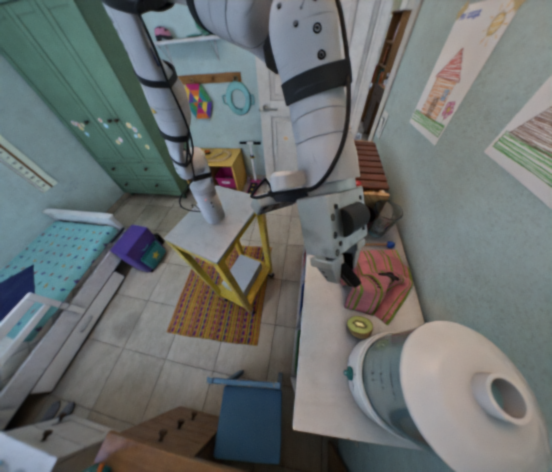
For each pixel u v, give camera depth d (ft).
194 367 4.003
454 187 1.273
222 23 0.616
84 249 4.519
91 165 6.278
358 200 0.761
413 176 1.819
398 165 2.147
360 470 2.074
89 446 2.481
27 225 4.739
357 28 3.593
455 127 1.284
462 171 1.207
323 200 0.616
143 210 7.391
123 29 0.804
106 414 3.450
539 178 0.758
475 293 1.034
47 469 1.981
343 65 0.520
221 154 6.859
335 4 0.470
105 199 6.974
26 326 3.143
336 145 0.595
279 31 0.503
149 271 5.425
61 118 5.069
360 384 0.966
